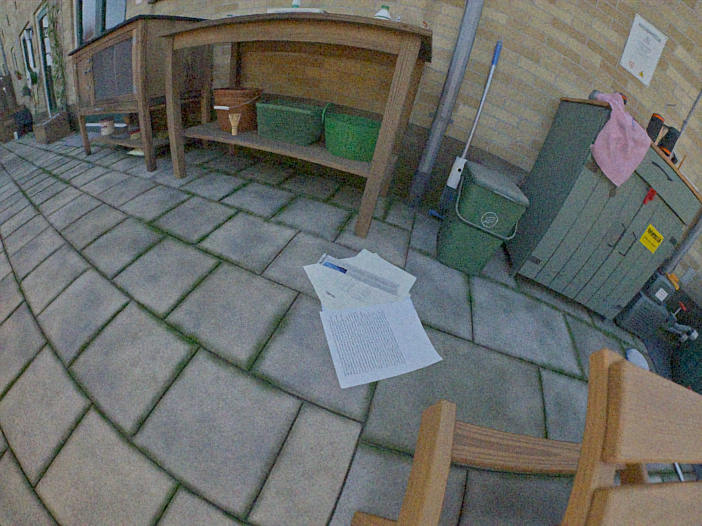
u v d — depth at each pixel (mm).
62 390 350
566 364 692
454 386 601
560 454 250
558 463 238
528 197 1033
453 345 707
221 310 661
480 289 934
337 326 694
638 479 150
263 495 355
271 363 577
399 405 547
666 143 353
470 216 837
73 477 227
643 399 72
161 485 309
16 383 283
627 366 86
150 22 681
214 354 572
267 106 964
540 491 359
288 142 1060
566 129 729
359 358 631
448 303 841
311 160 960
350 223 1114
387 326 722
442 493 201
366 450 458
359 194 1366
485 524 319
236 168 1391
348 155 988
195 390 483
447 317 789
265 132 1061
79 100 1056
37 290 502
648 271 631
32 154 1479
